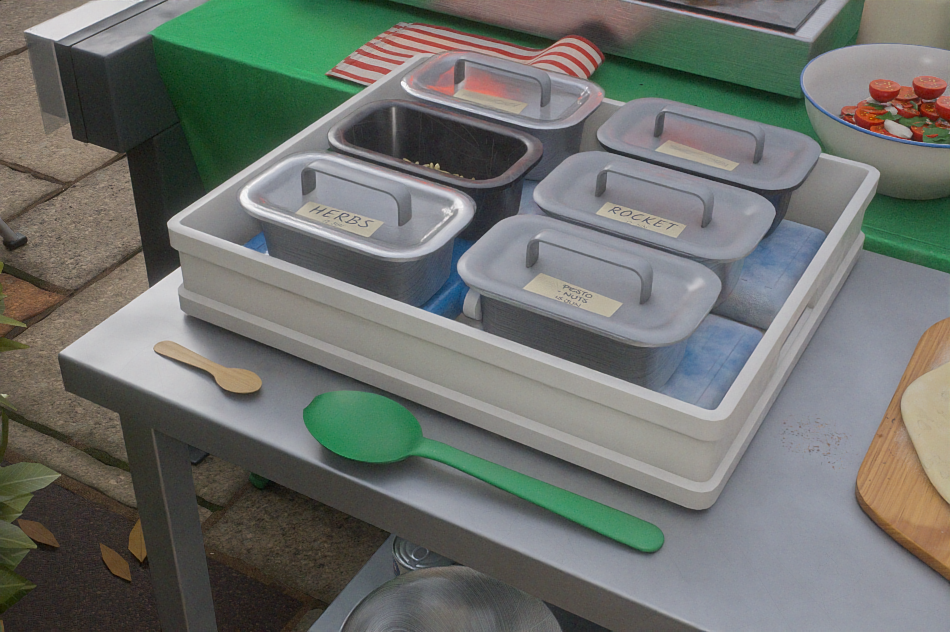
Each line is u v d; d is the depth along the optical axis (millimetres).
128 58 1539
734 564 793
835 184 1065
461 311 978
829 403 925
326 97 1356
